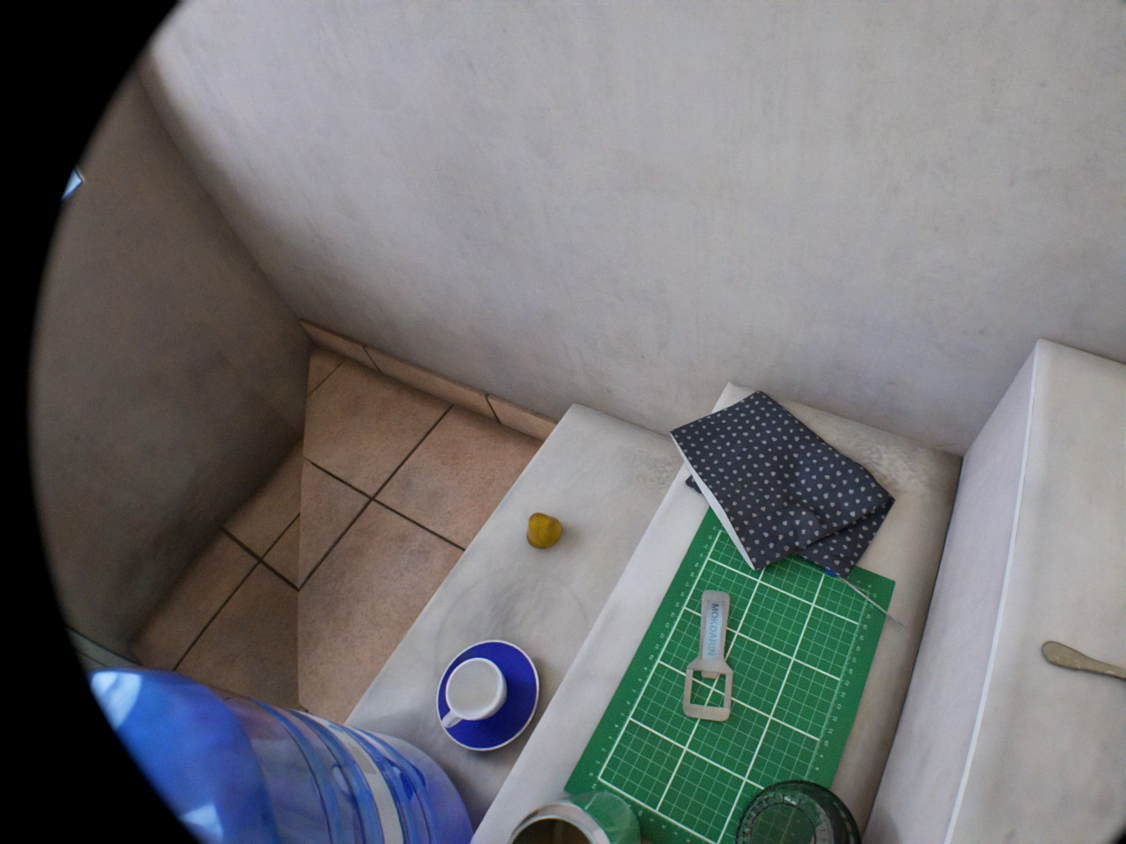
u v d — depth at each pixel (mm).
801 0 314
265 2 502
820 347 532
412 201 661
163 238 890
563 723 428
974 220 368
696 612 470
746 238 476
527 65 440
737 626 460
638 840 354
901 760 363
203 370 1042
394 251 774
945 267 407
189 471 1072
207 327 1023
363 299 952
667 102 411
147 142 800
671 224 503
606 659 456
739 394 615
